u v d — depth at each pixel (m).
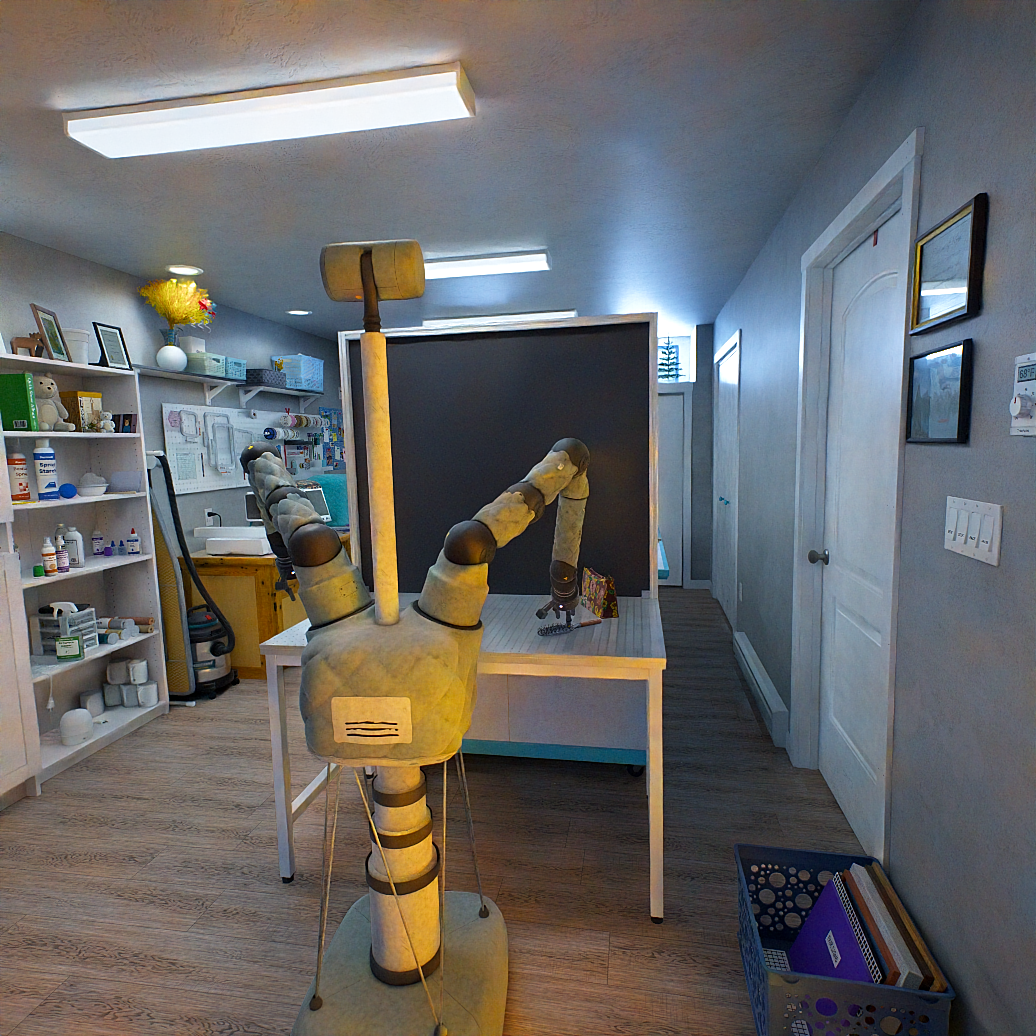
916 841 1.585
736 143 2.256
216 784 2.747
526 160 2.334
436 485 2.581
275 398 5.135
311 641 1.376
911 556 1.591
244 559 3.871
